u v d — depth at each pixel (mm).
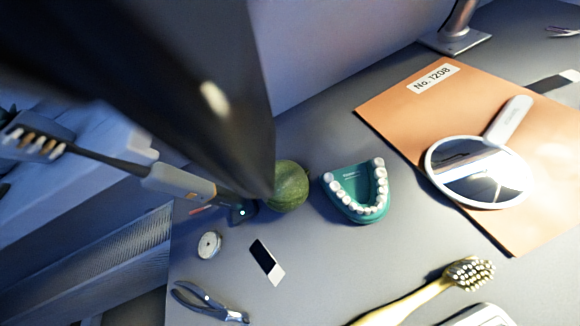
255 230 286
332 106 367
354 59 364
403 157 264
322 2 256
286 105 401
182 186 181
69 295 468
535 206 184
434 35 358
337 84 395
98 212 465
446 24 363
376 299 195
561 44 267
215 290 260
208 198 223
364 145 296
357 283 208
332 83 397
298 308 215
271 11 242
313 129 353
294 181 222
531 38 290
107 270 439
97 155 125
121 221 546
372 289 201
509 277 169
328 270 225
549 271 162
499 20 332
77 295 497
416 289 188
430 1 317
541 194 187
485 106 255
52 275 503
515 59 281
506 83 261
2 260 479
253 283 247
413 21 340
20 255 492
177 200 384
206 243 293
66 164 239
